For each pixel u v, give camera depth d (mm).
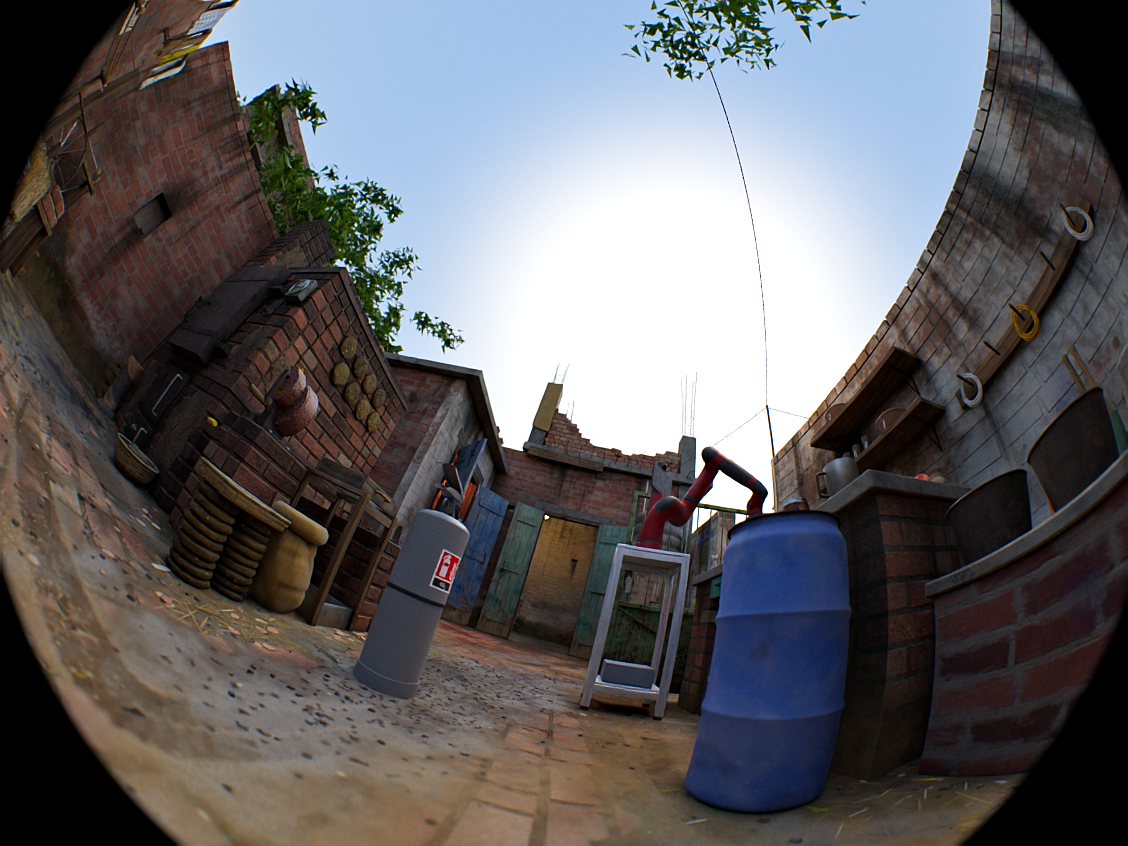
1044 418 302
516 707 926
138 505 473
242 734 143
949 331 821
